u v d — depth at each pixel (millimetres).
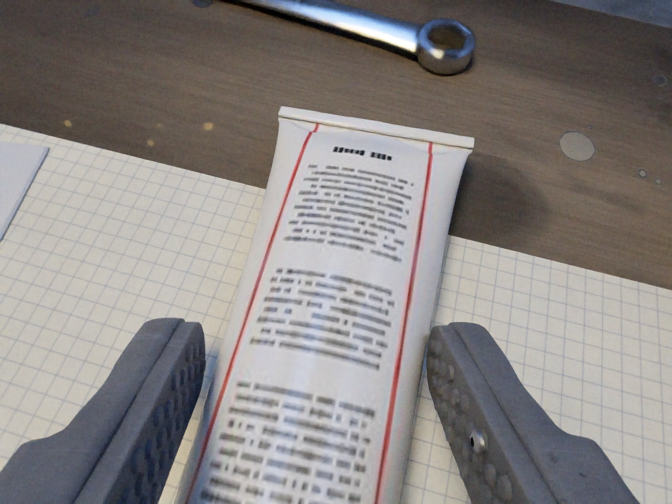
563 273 126
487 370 77
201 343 91
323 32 172
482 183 141
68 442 56
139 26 171
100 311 118
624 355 116
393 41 162
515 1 183
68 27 170
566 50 170
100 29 170
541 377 113
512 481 57
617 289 125
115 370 73
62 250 126
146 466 62
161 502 99
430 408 109
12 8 174
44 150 141
